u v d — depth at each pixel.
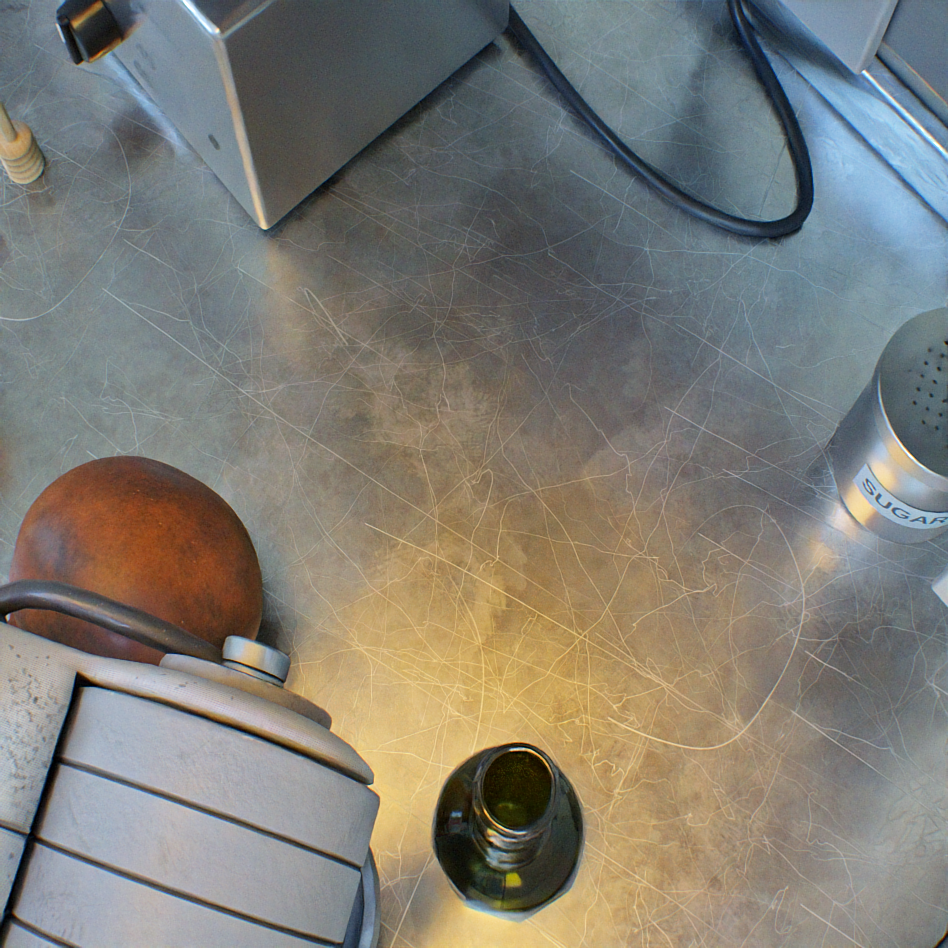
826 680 0.615
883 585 0.629
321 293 0.672
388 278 0.675
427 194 0.689
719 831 0.595
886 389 0.564
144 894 0.252
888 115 0.670
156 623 0.293
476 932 0.582
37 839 0.273
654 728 0.609
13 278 0.675
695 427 0.652
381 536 0.635
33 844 0.271
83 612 0.290
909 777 0.602
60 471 0.644
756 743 0.607
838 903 0.585
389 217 0.685
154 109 0.704
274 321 0.668
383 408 0.654
